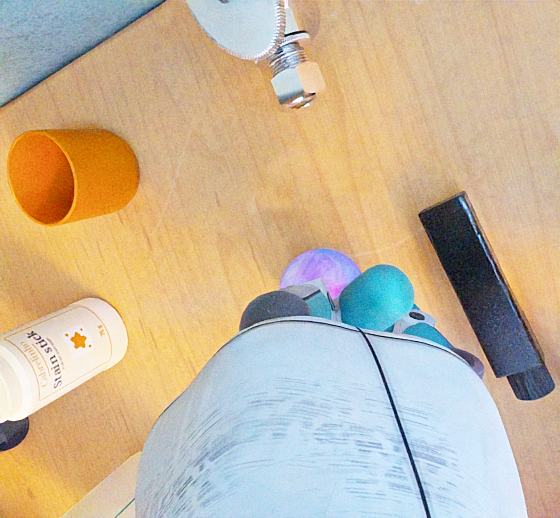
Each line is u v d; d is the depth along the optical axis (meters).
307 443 0.072
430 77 0.192
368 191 0.212
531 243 0.192
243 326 0.104
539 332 0.199
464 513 0.069
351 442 0.072
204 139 0.238
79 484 0.344
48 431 0.343
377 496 0.067
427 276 0.211
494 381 0.211
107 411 0.314
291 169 0.224
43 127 0.277
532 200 0.188
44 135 0.220
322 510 0.065
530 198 0.188
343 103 0.208
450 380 0.087
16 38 0.223
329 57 0.205
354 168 0.213
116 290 0.285
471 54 0.184
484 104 0.187
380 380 0.083
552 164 0.183
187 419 0.089
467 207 0.183
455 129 0.193
